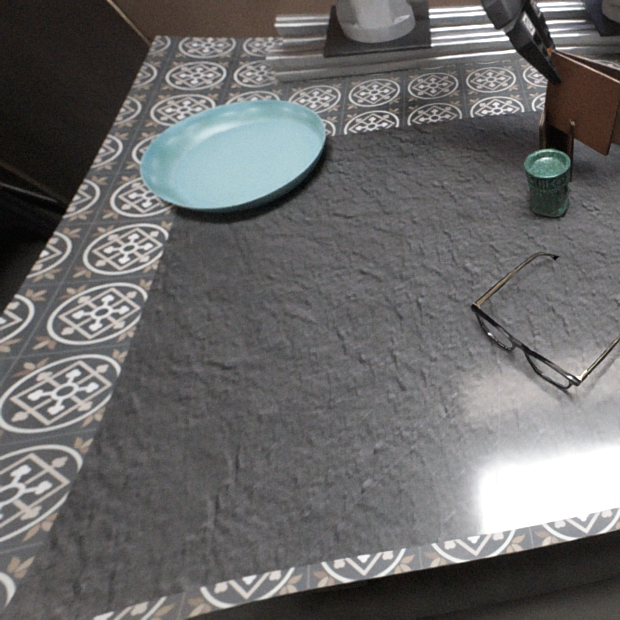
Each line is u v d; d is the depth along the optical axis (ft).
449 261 1.694
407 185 1.890
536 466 1.336
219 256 1.652
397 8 2.202
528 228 1.796
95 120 4.928
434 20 2.463
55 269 1.578
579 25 2.462
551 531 1.247
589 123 1.648
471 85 2.305
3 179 4.858
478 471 1.317
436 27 2.519
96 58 4.831
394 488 1.273
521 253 1.731
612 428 1.409
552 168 1.669
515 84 2.326
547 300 1.630
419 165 1.957
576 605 2.299
